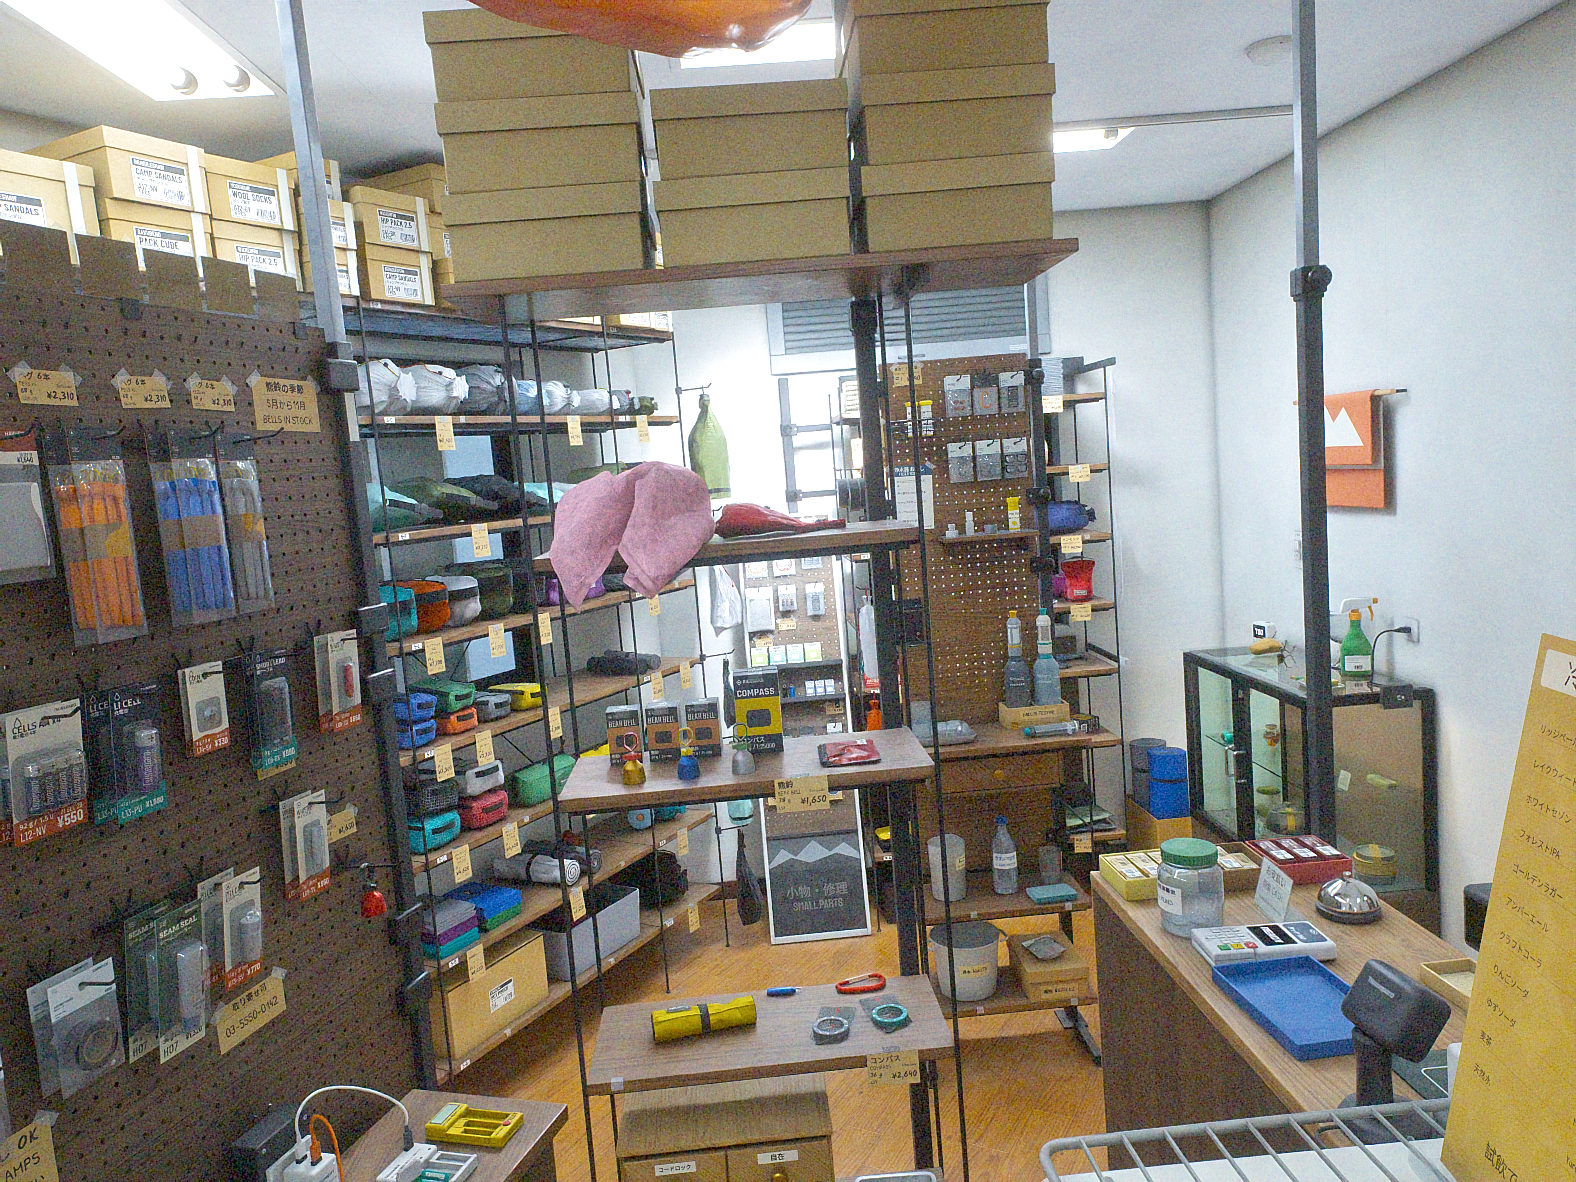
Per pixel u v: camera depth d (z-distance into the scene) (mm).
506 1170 1459
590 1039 3347
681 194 1466
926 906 2977
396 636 2787
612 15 892
